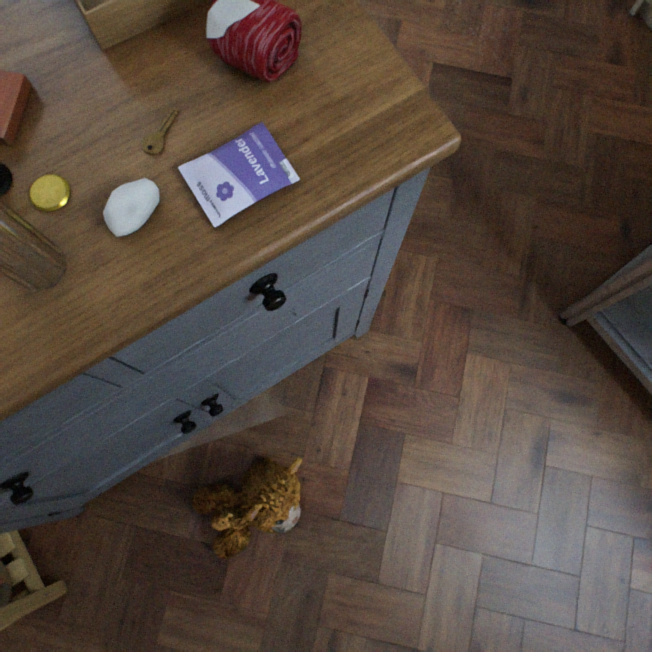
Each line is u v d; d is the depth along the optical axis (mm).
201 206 525
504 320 1418
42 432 643
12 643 1233
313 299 821
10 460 663
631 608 1273
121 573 1269
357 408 1362
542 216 1484
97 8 517
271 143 532
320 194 530
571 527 1310
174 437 1177
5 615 1016
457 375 1385
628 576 1289
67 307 501
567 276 1448
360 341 1399
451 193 1494
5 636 1236
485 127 1540
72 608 1251
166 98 550
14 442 618
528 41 1604
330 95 554
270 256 525
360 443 1344
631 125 1550
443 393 1374
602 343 1410
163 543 1285
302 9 576
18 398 484
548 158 1522
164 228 519
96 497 1304
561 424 1363
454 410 1365
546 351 1403
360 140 543
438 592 1273
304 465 1330
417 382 1379
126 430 865
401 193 631
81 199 524
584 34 1613
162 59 559
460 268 1447
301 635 1248
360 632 1251
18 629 1239
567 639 1257
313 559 1283
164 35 565
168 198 526
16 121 533
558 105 1559
